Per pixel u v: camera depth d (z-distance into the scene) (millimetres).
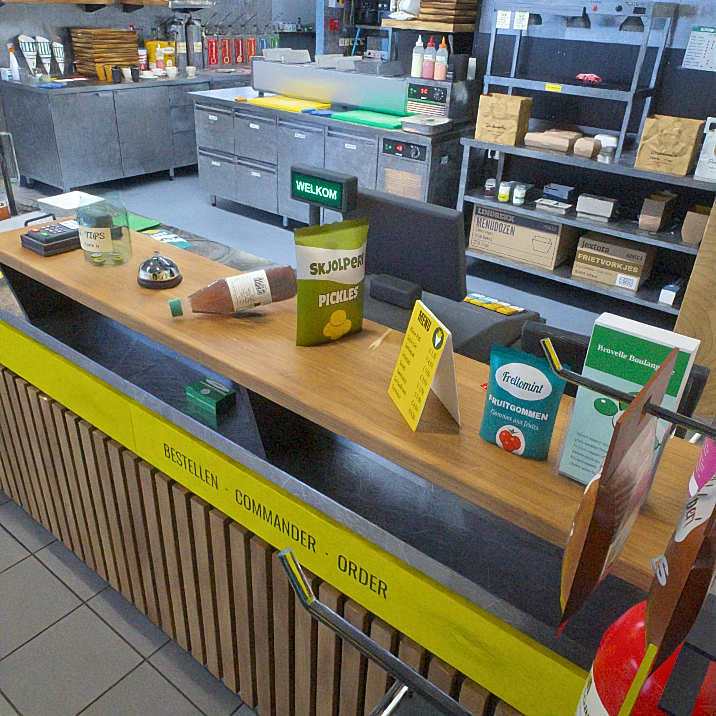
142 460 1481
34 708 1684
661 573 287
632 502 307
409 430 889
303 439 1210
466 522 1038
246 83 6425
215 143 5153
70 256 1387
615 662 612
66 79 5454
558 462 841
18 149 5563
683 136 3300
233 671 1562
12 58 5194
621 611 899
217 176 5279
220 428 1228
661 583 287
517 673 949
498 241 4191
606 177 4124
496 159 4536
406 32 4649
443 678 1059
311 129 4544
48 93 4949
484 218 4195
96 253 1386
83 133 5302
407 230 1205
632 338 696
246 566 1339
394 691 580
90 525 1801
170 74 5852
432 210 1144
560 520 747
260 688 1502
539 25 4044
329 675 1284
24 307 1555
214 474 1283
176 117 5940
